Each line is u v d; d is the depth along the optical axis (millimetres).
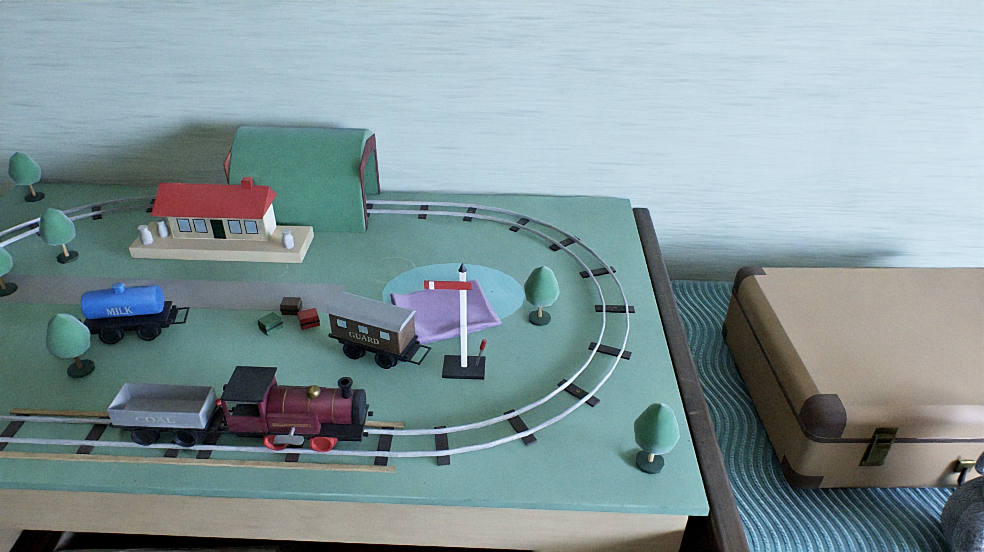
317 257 1239
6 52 1333
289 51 1310
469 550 1475
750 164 1403
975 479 945
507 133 1386
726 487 875
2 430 902
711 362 1317
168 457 866
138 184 1485
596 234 1310
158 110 1388
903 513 1041
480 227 1328
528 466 862
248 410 870
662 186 1438
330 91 1351
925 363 1056
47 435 896
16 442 880
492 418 927
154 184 1483
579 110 1353
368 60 1314
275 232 1264
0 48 1329
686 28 1258
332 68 1325
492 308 1113
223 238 1241
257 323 1086
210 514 863
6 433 893
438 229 1320
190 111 1386
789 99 1324
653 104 1340
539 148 1401
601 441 896
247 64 1327
